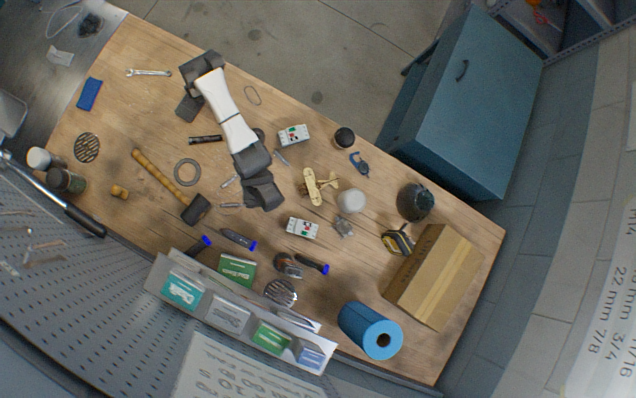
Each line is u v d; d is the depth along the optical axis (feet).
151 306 2.165
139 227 3.797
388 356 3.328
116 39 3.829
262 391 1.805
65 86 3.669
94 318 1.483
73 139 3.674
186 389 1.381
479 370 3.876
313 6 7.467
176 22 6.854
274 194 2.893
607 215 3.154
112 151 3.774
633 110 3.203
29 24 3.552
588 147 3.846
